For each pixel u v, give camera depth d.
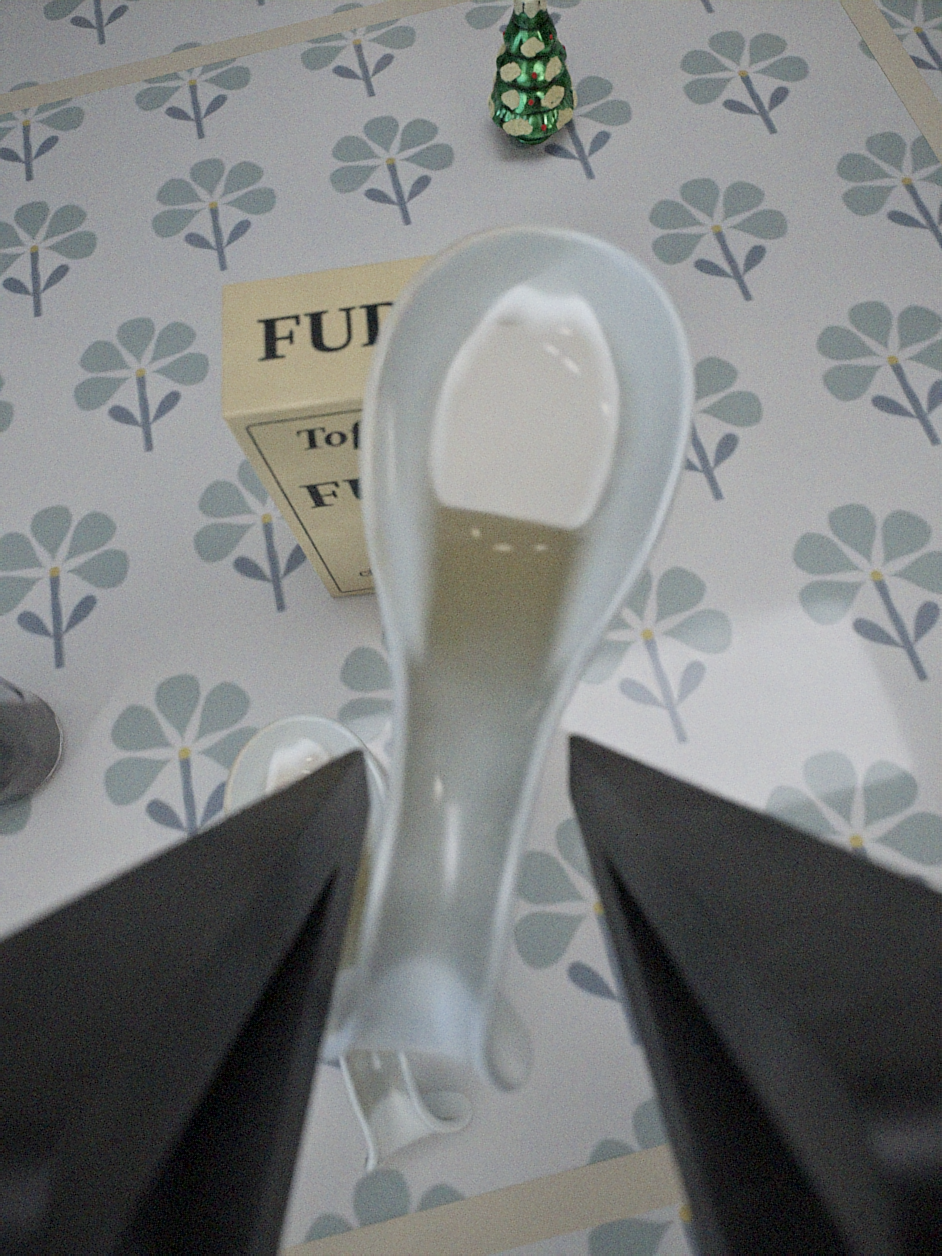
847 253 0.340
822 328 0.328
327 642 0.298
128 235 0.374
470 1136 0.241
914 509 0.298
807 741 0.273
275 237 0.367
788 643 0.285
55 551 0.320
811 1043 0.050
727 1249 0.072
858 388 0.318
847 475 0.305
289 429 0.209
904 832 0.261
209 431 0.334
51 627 0.308
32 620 0.310
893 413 0.313
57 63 0.418
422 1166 0.239
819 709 0.276
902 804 0.264
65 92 0.410
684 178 0.361
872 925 0.062
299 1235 0.235
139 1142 0.054
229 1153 0.080
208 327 0.352
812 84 0.374
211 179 0.382
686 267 0.344
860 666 0.280
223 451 0.330
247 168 0.383
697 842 0.079
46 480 0.331
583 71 0.388
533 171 0.369
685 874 0.073
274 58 0.407
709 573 0.296
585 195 0.362
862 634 0.284
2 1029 0.056
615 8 0.401
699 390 0.323
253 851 0.084
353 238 0.363
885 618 0.285
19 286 0.368
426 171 0.374
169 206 0.378
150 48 0.417
